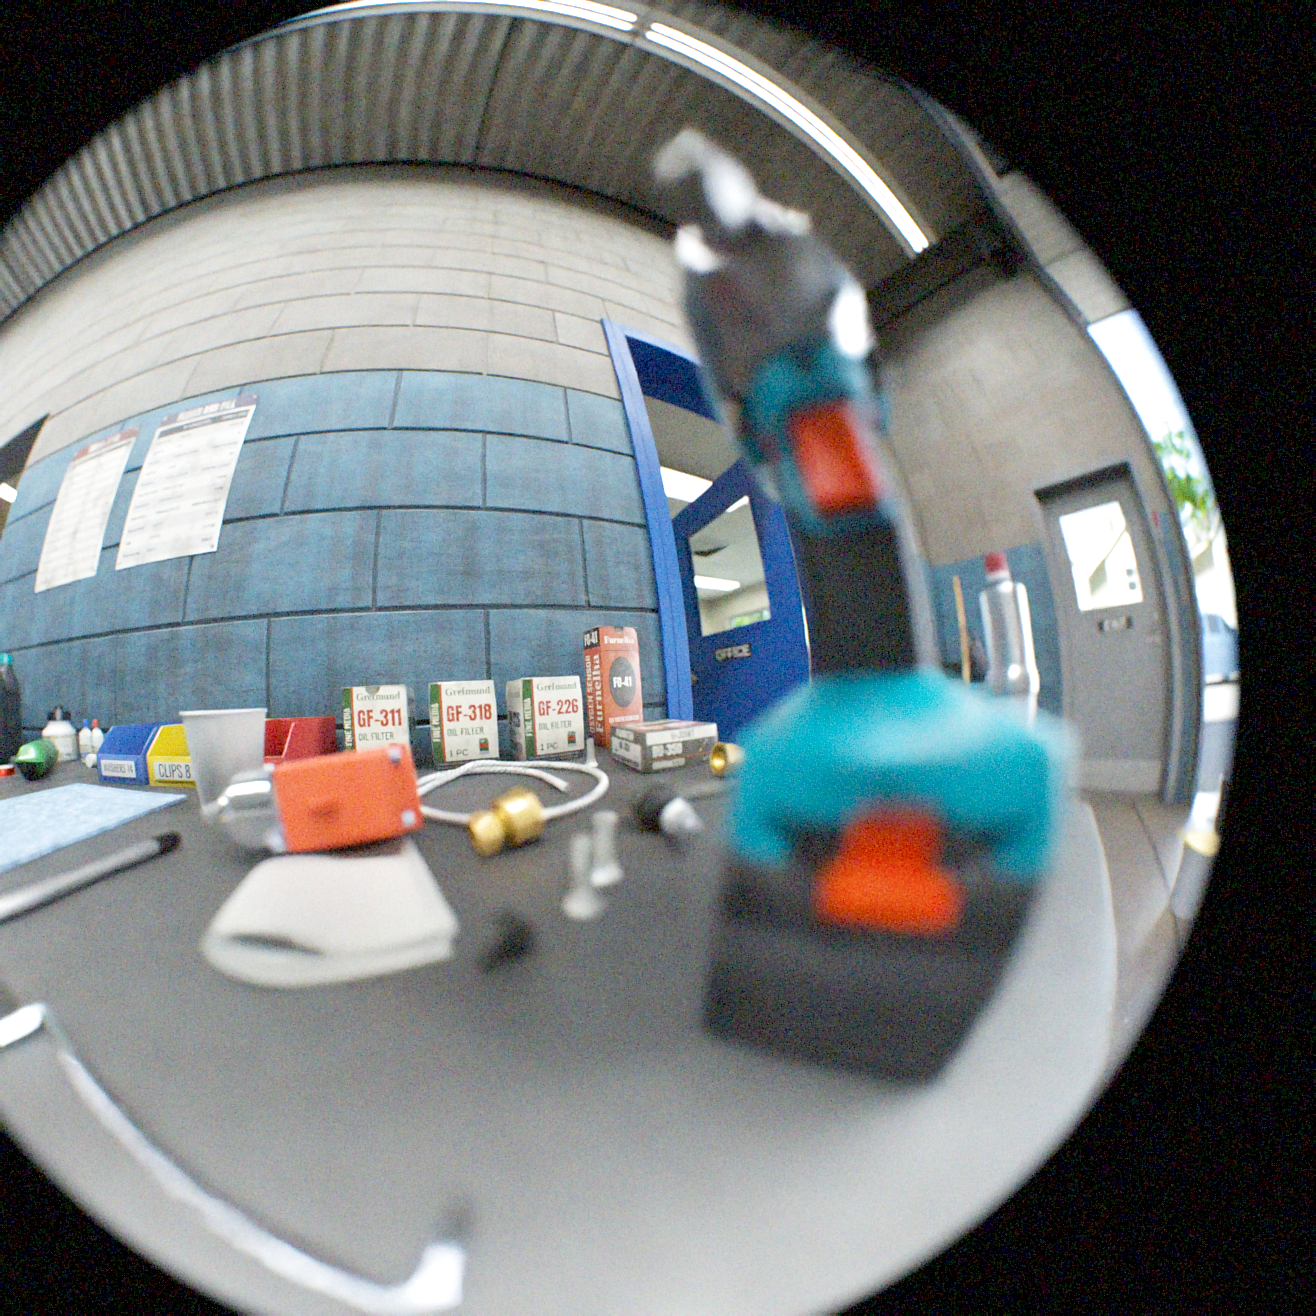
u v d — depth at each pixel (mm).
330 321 507
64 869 65
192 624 436
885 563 59
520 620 604
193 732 185
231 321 418
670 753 348
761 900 54
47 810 101
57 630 304
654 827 198
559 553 633
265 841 139
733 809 63
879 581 61
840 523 66
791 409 57
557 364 669
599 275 763
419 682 550
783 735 59
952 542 1335
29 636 261
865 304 1160
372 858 161
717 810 219
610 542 666
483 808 271
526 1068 53
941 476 1274
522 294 662
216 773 192
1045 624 720
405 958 93
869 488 51
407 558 554
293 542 495
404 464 557
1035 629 799
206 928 82
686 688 683
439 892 143
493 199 685
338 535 520
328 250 488
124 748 274
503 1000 78
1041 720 764
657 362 836
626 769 376
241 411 452
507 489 612
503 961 97
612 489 678
